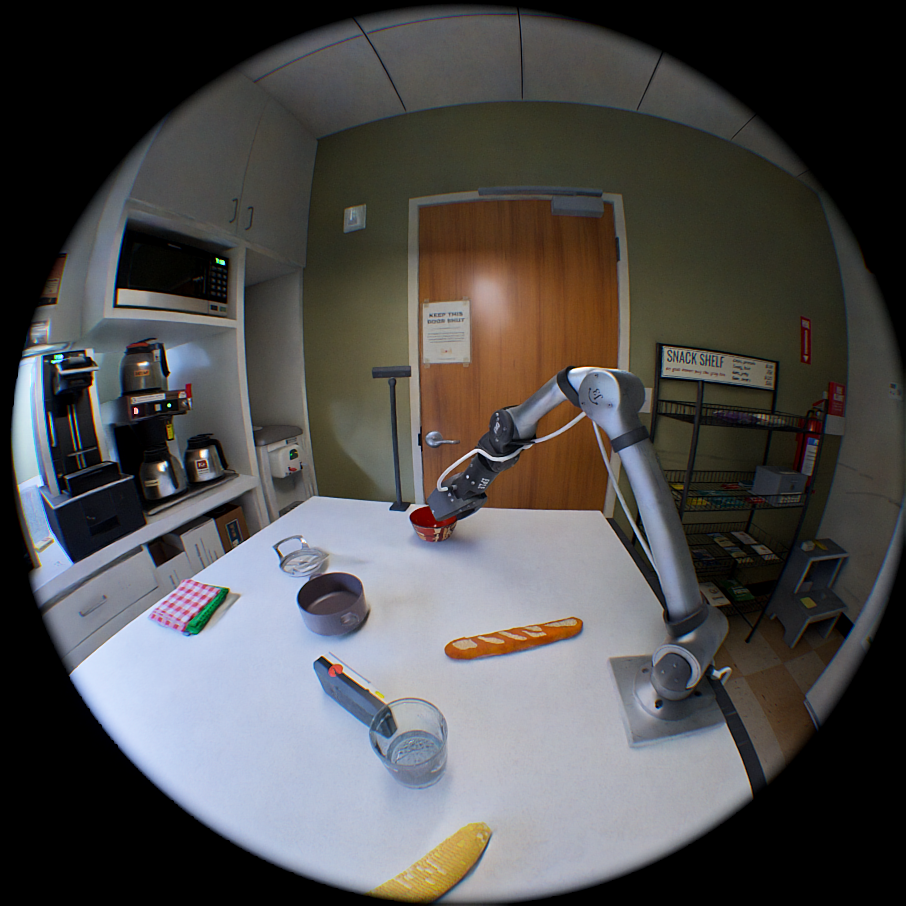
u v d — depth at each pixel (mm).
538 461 1344
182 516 733
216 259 793
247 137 646
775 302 932
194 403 1070
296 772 211
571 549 731
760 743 477
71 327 413
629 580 583
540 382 1256
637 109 768
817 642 767
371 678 374
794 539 854
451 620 506
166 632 363
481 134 977
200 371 1023
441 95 859
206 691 283
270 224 964
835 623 782
